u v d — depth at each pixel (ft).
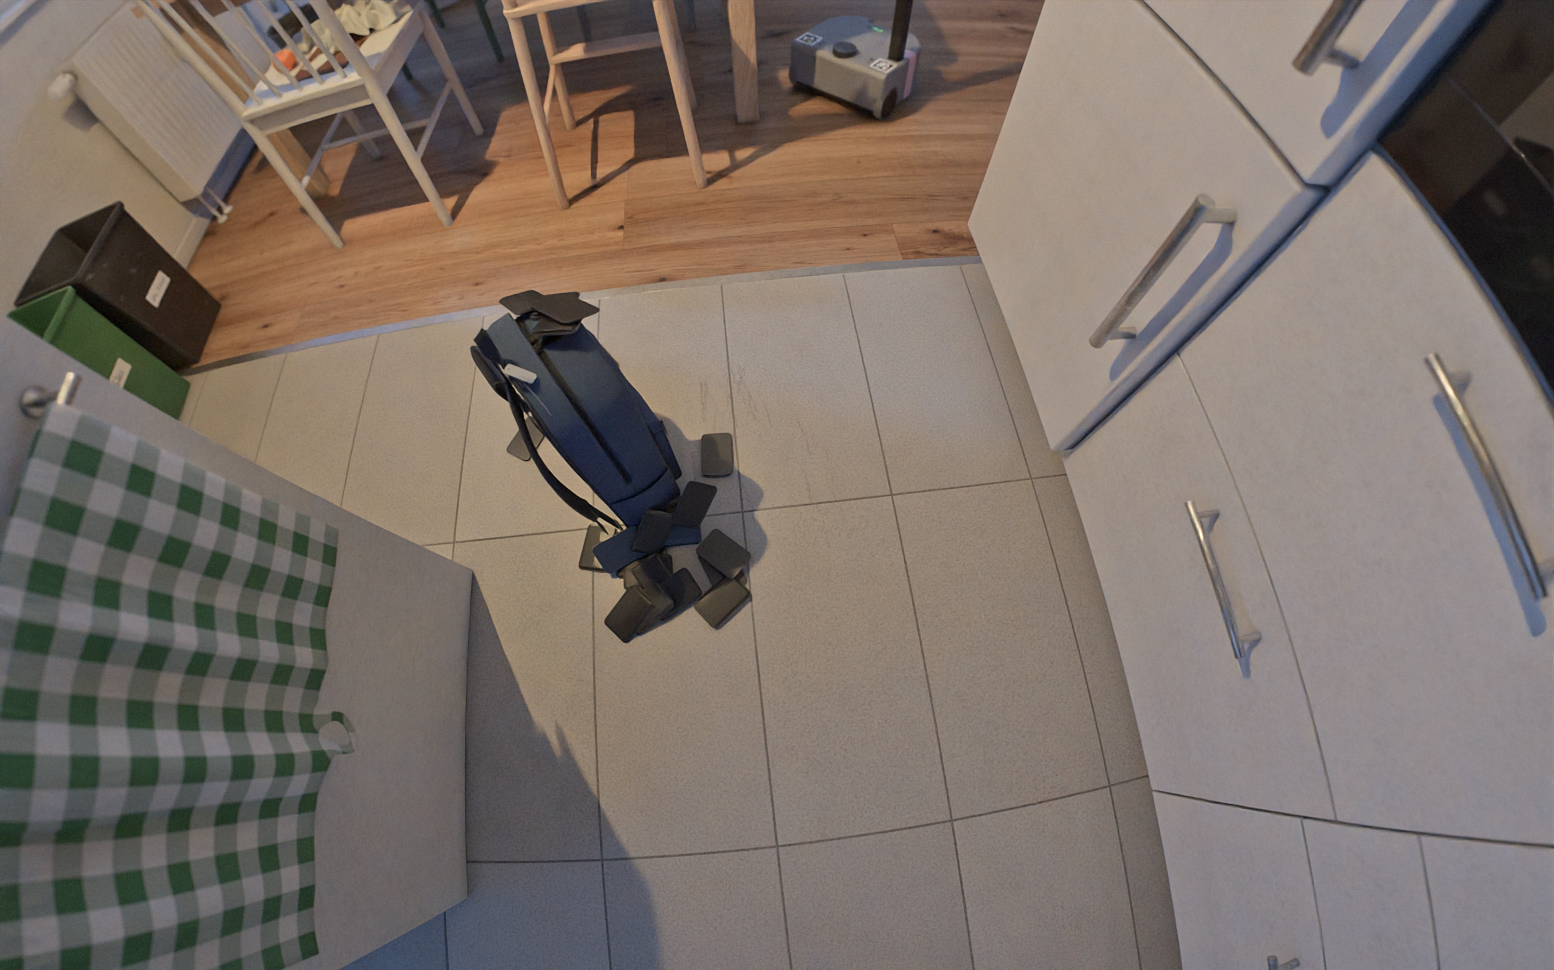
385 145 5.254
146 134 3.772
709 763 2.951
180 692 1.213
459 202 4.774
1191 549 2.218
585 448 2.465
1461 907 0.944
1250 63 1.397
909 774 2.906
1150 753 2.544
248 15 5.143
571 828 2.813
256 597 1.546
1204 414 2.069
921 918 2.607
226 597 1.429
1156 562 2.467
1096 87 2.209
